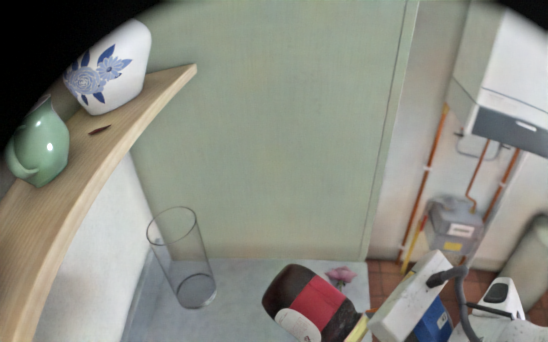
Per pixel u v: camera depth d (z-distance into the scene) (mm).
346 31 381
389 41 394
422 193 1570
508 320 252
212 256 918
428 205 1508
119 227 608
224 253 909
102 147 265
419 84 1030
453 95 983
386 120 556
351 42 402
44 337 394
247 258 933
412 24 356
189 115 520
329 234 853
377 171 674
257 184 702
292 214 790
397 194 1588
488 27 589
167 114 507
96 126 295
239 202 748
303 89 494
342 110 538
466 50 781
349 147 618
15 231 210
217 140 586
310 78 473
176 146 583
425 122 1198
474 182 1468
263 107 526
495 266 2033
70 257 448
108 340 610
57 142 213
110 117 304
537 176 1355
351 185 710
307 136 593
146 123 312
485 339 248
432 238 1617
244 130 571
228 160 636
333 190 724
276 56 426
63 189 234
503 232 1759
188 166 637
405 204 1645
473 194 1539
